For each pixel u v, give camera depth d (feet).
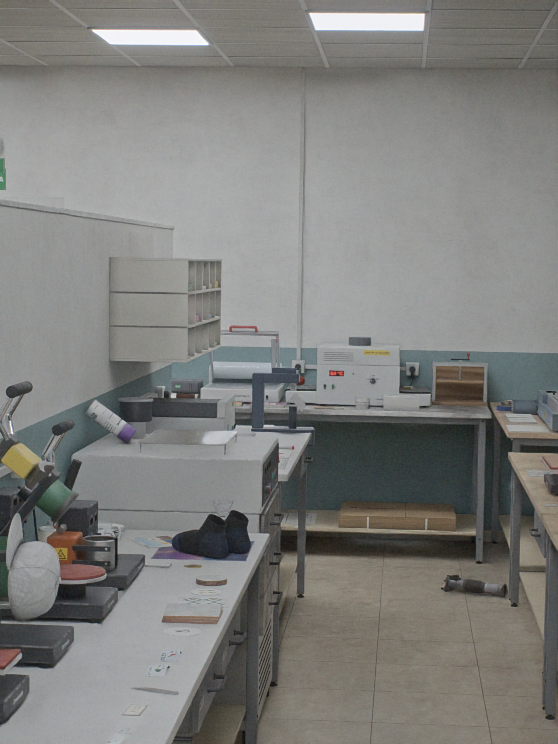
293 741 19.129
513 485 26.804
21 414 16.646
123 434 19.906
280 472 21.411
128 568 15.455
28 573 12.347
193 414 22.092
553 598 20.104
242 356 33.244
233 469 18.648
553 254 32.593
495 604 27.011
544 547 20.635
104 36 28.327
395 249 32.839
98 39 29.047
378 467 33.184
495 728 19.803
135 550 17.296
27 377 16.876
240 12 25.594
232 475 18.654
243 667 18.805
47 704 11.296
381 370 31.199
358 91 32.671
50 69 33.137
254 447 19.802
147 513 18.766
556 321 32.684
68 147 33.222
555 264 32.604
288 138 32.851
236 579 15.819
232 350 33.252
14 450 12.397
